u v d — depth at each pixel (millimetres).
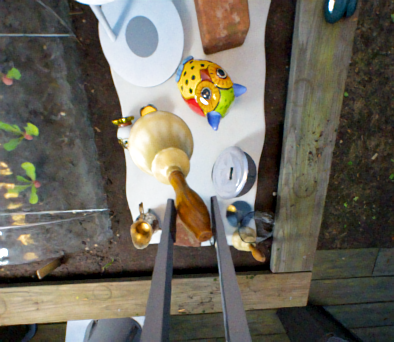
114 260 602
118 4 405
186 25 437
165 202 557
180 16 431
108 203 548
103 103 473
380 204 1202
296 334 1143
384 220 1240
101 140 497
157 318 96
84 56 440
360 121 1039
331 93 441
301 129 460
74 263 599
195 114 493
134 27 418
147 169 235
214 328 1417
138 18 413
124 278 569
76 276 610
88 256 592
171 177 187
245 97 488
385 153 1105
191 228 145
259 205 581
